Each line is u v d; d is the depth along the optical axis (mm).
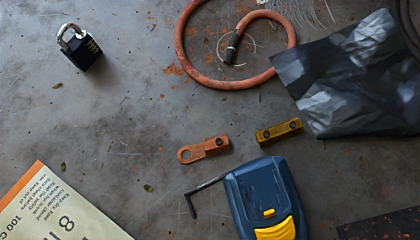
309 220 506
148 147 551
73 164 544
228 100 581
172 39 630
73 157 548
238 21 644
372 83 581
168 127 564
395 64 598
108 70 607
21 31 642
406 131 536
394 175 530
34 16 654
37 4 665
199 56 615
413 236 492
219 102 579
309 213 510
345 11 649
